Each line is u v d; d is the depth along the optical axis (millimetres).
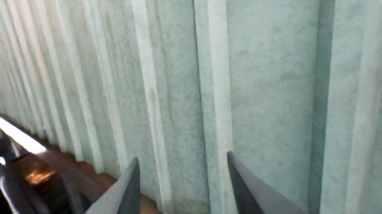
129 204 124
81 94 405
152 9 235
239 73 186
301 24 146
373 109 131
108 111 344
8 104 975
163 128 278
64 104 480
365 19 117
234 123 203
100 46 317
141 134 316
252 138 194
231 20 178
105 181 418
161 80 256
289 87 162
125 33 278
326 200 155
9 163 2245
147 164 327
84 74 391
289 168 179
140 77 264
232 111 201
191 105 234
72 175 522
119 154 363
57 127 567
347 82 129
